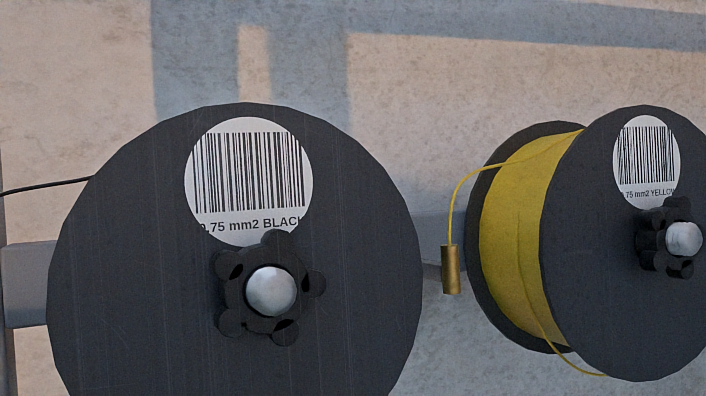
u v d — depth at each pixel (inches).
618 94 30.99
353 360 12.95
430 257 18.19
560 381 29.35
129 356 11.12
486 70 27.65
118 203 11.05
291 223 12.39
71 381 10.72
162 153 11.37
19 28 20.00
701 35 33.60
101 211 10.94
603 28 30.59
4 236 14.58
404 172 25.89
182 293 11.51
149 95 21.67
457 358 26.95
